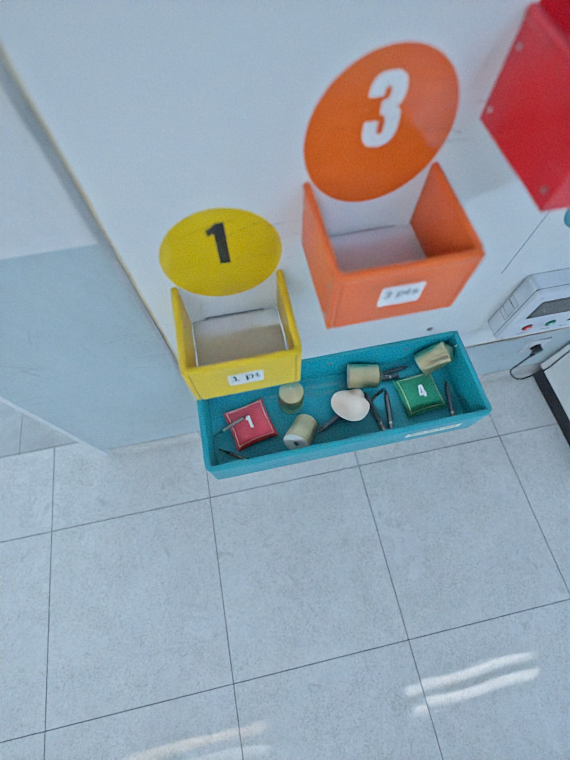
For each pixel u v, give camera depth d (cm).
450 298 56.1
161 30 35.4
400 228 63.0
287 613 133.5
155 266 61.9
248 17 35.9
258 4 35.2
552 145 39.9
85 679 126.3
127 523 145.7
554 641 129.7
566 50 36.3
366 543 142.3
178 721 121.8
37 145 46.0
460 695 124.0
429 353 106.2
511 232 72.8
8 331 75.2
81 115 40.3
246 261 65.2
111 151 44.3
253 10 35.5
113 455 156.3
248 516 146.4
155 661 128.2
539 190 42.6
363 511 146.9
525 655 128.2
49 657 128.8
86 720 122.1
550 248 80.3
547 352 153.2
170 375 105.4
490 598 134.9
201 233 57.8
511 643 129.5
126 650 129.5
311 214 51.3
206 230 57.4
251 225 58.3
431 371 107.9
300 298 78.1
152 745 119.5
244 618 133.0
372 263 60.1
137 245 57.3
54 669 127.5
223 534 143.9
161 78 38.8
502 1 38.9
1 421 162.4
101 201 49.7
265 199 54.6
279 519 145.9
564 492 149.2
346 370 113.5
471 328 107.9
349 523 145.2
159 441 150.8
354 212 60.2
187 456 155.9
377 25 38.5
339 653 128.7
